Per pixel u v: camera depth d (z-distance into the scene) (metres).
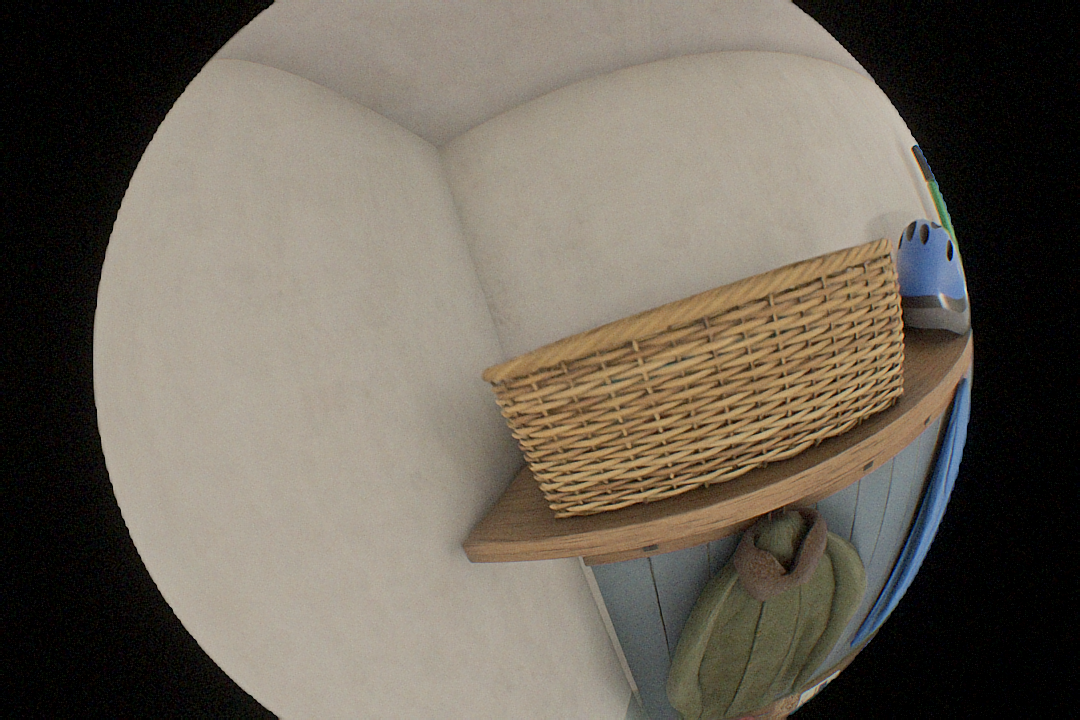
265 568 0.120
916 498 0.270
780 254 0.374
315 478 0.183
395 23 0.200
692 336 0.193
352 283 0.266
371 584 0.185
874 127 0.229
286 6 0.072
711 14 0.226
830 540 0.294
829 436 0.180
